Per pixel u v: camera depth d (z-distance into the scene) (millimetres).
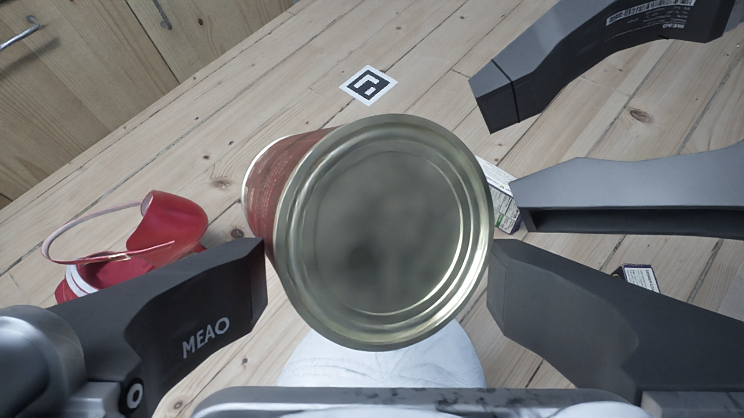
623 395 62
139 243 391
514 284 115
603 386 87
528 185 116
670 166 100
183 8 971
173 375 97
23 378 52
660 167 101
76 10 811
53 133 902
